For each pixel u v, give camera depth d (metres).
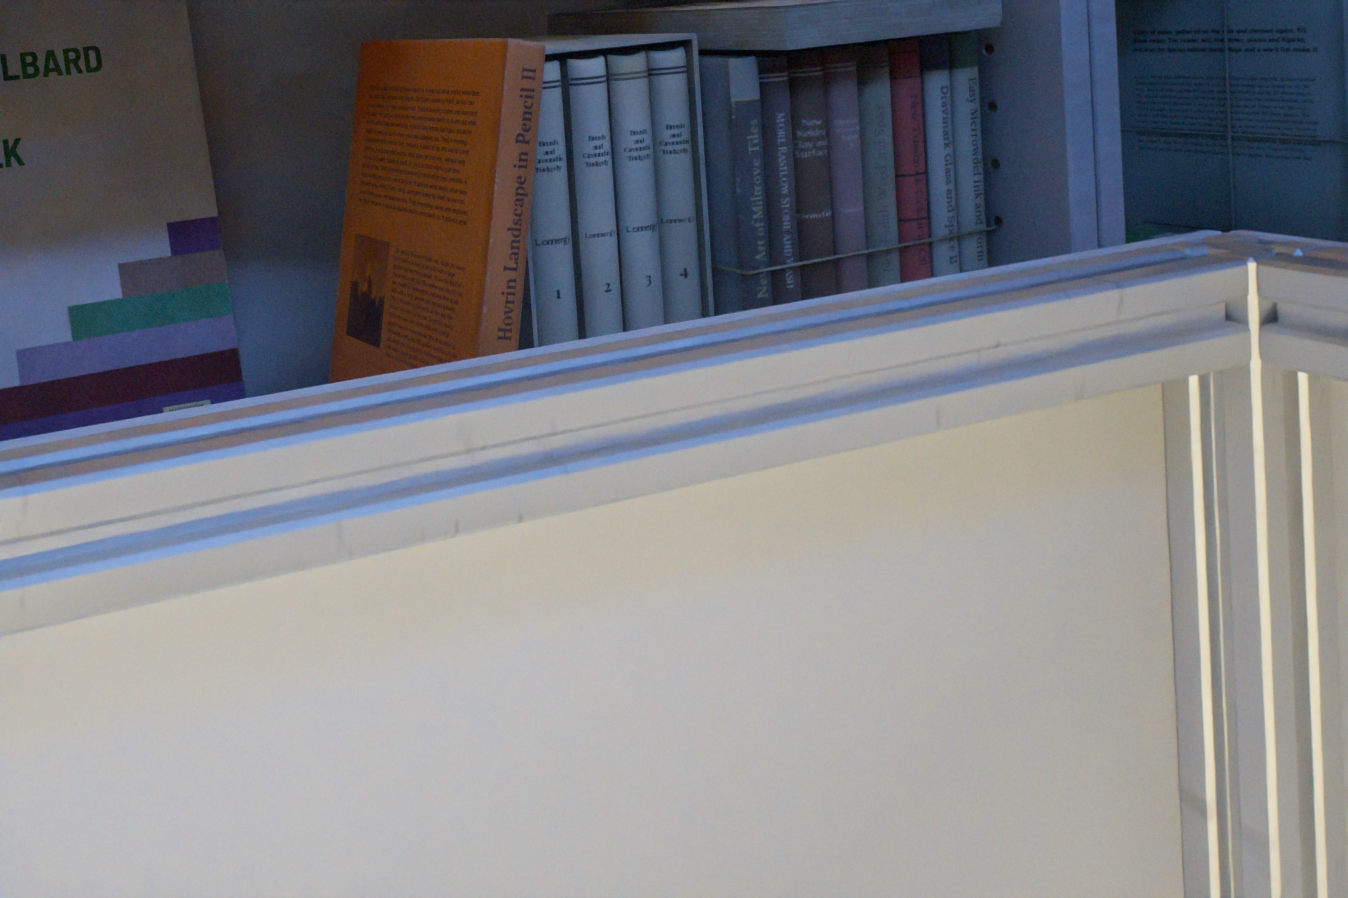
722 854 0.385
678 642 0.378
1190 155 0.908
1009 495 0.413
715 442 0.344
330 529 0.312
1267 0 0.854
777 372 0.349
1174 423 0.427
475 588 0.358
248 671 0.339
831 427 0.355
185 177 0.765
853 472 0.395
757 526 0.385
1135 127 0.940
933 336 0.364
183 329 0.751
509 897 0.364
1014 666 0.416
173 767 0.334
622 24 0.751
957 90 0.707
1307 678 0.415
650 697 0.376
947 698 0.408
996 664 0.413
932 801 0.407
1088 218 0.684
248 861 0.341
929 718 0.406
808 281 0.678
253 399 0.341
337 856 0.348
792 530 0.389
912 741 0.404
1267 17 0.855
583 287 0.655
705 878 0.383
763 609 0.386
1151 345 0.390
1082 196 0.682
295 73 0.827
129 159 0.756
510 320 0.602
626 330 0.665
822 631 0.393
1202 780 0.429
